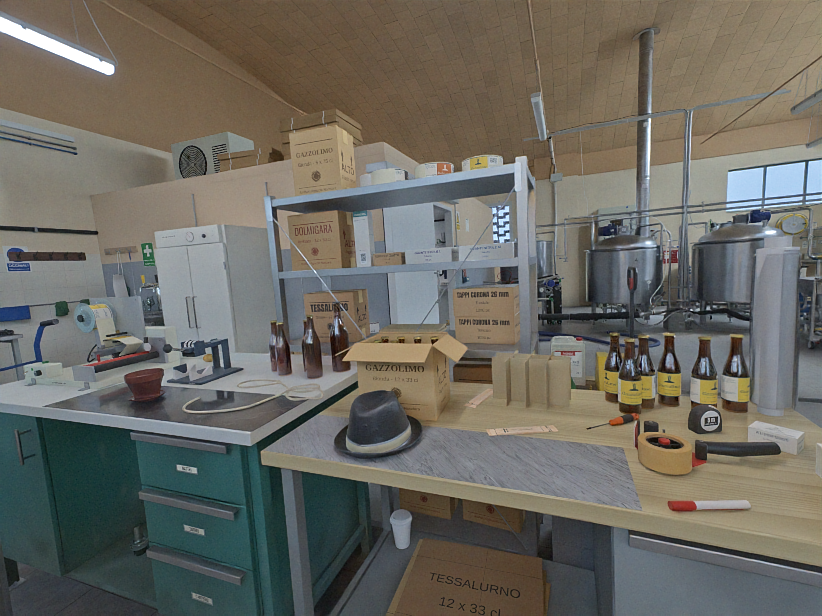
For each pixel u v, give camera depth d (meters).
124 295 4.890
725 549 0.703
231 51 6.864
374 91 8.022
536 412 1.221
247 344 3.770
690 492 0.787
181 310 3.821
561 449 0.981
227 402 1.345
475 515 1.783
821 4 5.962
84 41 4.981
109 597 1.692
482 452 0.988
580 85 7.642
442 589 1.342
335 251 1.857
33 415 1.462
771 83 7.366
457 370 1.706
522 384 1.313
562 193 9.638
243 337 3.725
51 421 1.549
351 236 1.946
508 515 1.712
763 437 0.948
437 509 1.833
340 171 1.808
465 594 1.317
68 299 4.751
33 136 4.489
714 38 6.548
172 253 3.762
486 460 0.948
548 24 6.305
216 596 1.255
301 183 1.872
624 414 1.171
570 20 6.229
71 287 4.780
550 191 9.731
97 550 1.696
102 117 5.135
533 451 0.978
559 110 8.319
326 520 1.533
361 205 1.944
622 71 7.271
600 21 6.249
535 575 1.378
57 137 4.655
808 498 0.755
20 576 1.859
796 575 0.660
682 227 6.460
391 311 3.467
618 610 0.798
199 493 1.224
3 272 4.233
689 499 0.766
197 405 1.335
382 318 3.689
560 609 1.290
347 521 1.677
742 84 7.422
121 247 4.875
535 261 1.793
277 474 1.278
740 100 5.987
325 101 8.394
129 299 1.923
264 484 1.165
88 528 1.665
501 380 1.346
